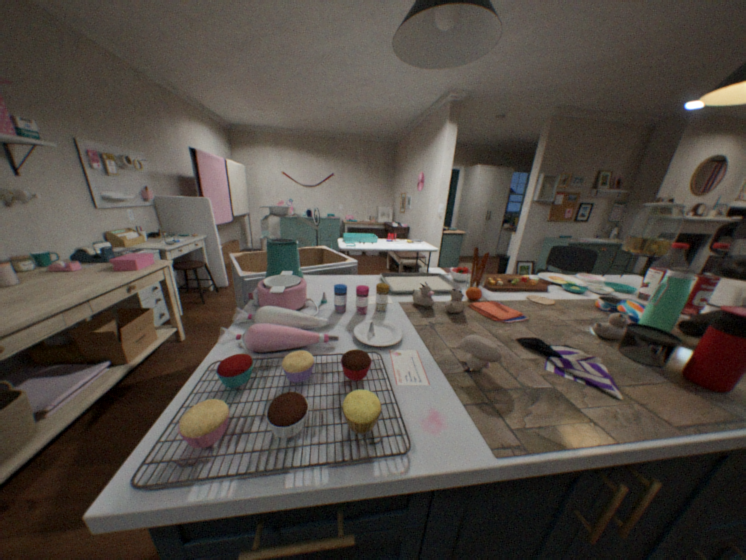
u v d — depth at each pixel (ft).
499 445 1.314
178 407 1.462
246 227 18.311
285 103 11.830
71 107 6.342
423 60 2.205
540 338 2.387
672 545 2.115
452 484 1.213
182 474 1.120
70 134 6.318
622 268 12.569
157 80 9.397
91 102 6.874
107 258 5.960
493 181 17.750
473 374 1.847
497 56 7.244
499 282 3.707
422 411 1.512
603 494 1.649
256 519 1.291
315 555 1.477
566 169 11.895
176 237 9.253
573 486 1.578
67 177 6.245
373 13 5.773
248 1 5.579
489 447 1.307
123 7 5.937
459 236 12.005
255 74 9.041
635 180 12.565
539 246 13.136
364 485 1.124
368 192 18.648
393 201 18.888
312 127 15.855
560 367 1.928
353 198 18.648
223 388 1.618
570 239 12.482
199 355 6.443
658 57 6.925
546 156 11.549
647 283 3.456
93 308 4.404
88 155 6.714
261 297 2.604
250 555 1.130
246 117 14.350
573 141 11.482
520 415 1.507
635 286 4.152
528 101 10.313
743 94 2.610
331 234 17.867
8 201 4.880
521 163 19.479
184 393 1.564
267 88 10.214
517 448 1.303
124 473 1.113
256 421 1.396
